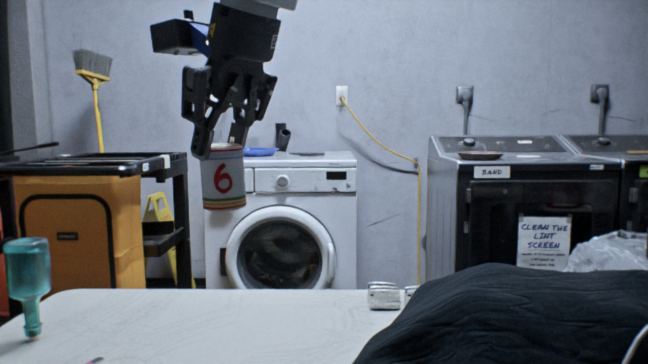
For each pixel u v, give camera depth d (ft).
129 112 9.642
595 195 6.709
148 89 9.578
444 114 9.478
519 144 8.423
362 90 9.467
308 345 2.934
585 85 9.340
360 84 9.454
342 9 9.298
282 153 8.640
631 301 1.588
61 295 3.828
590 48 9.257
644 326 1.520
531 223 6.773
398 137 9.555
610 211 6.729
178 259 8.196
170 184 9.790
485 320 1.706
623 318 1.553
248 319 3.330
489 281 1.828
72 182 6.012
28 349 2.910
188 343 2.973
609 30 9.209
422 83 9.420
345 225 7.138
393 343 1.841
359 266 9.882
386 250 9.828
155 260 9.985
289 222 7.040
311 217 7.049
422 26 9.295
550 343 1.611
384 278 9.897
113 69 9.551
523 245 6.801
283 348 2.897
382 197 9.703
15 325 3.261
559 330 1.621
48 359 2.784
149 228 7.987
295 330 3.147
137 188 6.644
